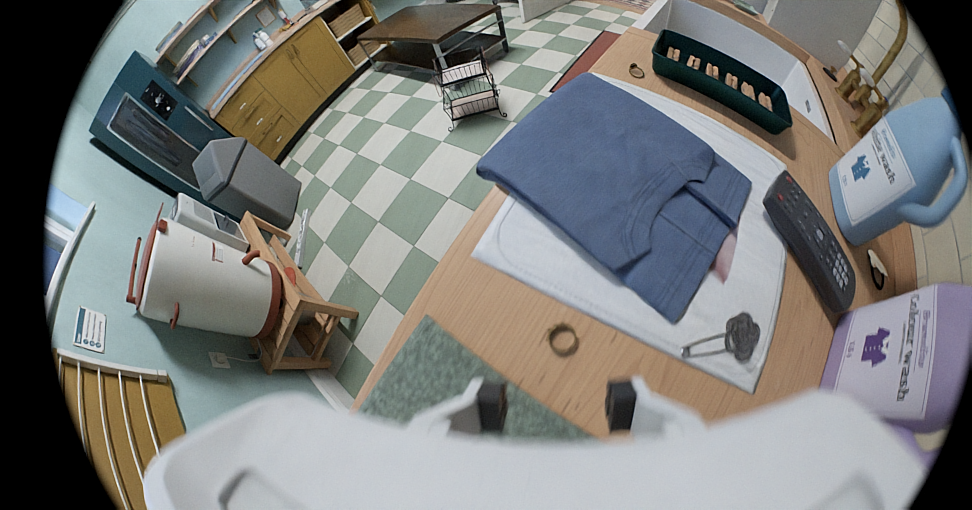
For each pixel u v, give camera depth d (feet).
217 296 1.639
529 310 0.626
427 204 4.294
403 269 3.996
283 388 2.476
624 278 0.602
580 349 0.582
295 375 2.921
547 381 0.570
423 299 0.672
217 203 3.194
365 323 3.819
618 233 0.618
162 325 1.166
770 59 1.282
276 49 3.478
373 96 5.772
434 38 3.840
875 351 0.208
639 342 0.565
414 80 5.659
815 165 0.603
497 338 0.616
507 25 6.104
